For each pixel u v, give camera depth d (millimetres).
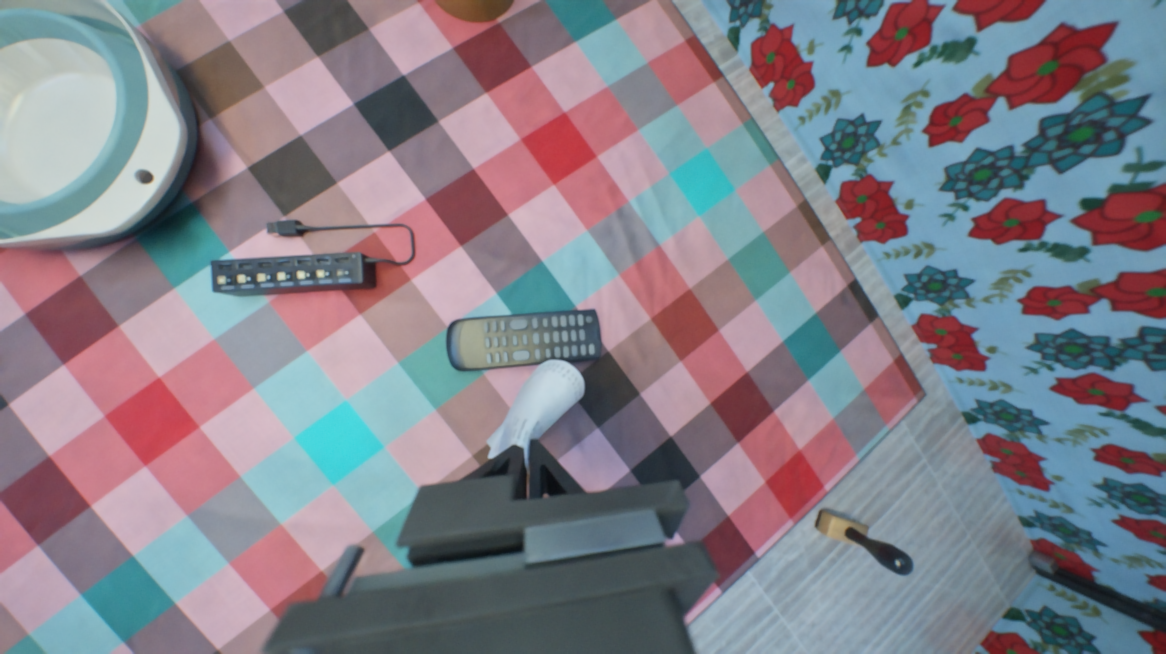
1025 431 287
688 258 287
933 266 273
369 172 250
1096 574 300
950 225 245
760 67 290
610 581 56
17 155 211
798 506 301
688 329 287
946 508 329
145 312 226
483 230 262
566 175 272
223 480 233
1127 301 186
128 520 223
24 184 211
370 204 250
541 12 271
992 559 339
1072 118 164
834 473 307
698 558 60
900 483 320
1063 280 207
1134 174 157
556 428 269
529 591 55
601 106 277
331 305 245
